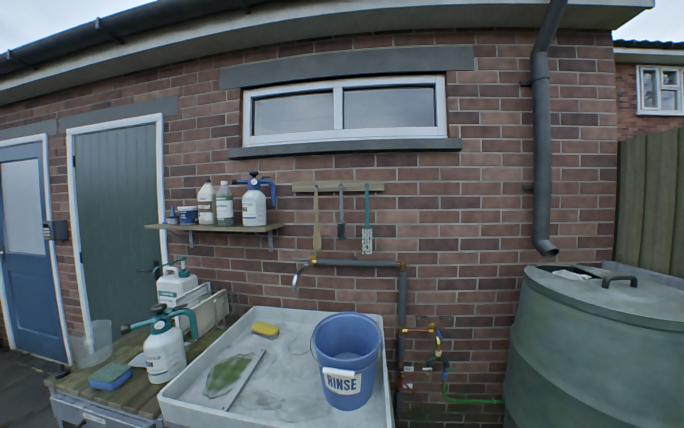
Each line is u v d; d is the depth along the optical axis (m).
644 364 0.387
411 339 0.991
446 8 0.784
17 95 1.174
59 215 1.233
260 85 1.017
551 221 0.883
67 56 0.992
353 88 1.007
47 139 1.208
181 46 0.945
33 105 1.219
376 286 0.994
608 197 0.845
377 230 0.979
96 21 0.818
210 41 0.934
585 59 0.824
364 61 0.940
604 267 0.845
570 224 0.873
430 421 1.003
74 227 1.201
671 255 0.647
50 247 1.244
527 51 0.853
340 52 0.951
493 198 0.910
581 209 0.865
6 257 1.344
